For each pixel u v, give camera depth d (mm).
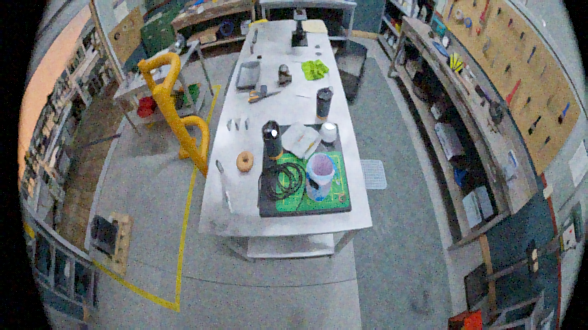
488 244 1217
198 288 1210
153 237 1355
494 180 843
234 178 767
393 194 1687
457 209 1358
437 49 1496
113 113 2301
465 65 1400
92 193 1430
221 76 2549
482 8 984
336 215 703
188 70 2710
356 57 2220
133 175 1668
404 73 2370
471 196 1269
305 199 697
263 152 799
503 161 816
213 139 1956
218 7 2142
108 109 2395
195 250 1365
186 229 1447
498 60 974
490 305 940
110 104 2479
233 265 1343
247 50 1293
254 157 821
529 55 513
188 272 1262
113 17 1248
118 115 2253
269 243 1219
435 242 1430
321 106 869
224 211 693
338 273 1349
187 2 2345
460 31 1469
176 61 959
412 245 1436
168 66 1497
